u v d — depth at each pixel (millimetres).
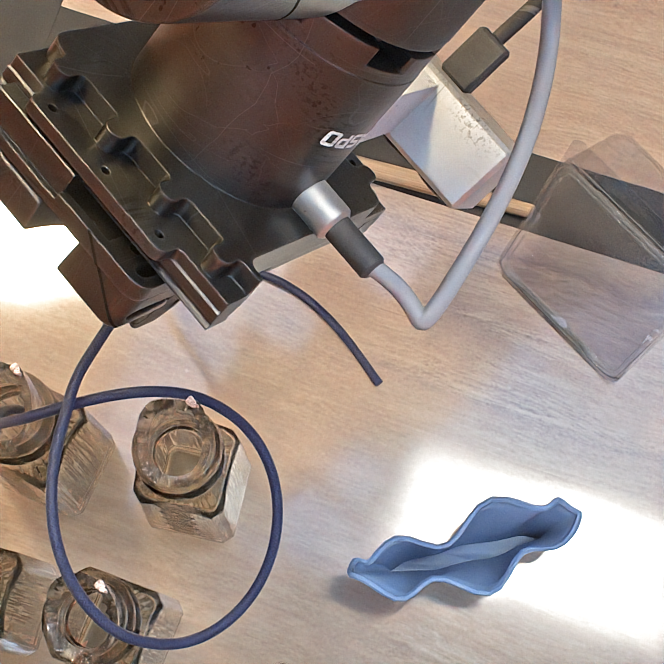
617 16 626
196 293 342
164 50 351
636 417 584
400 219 603
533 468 579
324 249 599
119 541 570
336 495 575
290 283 592
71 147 340
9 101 347
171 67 348
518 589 567
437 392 585
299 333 591
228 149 348
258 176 353
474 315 593
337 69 332
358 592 566
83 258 348
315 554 569
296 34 327
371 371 583
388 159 609
